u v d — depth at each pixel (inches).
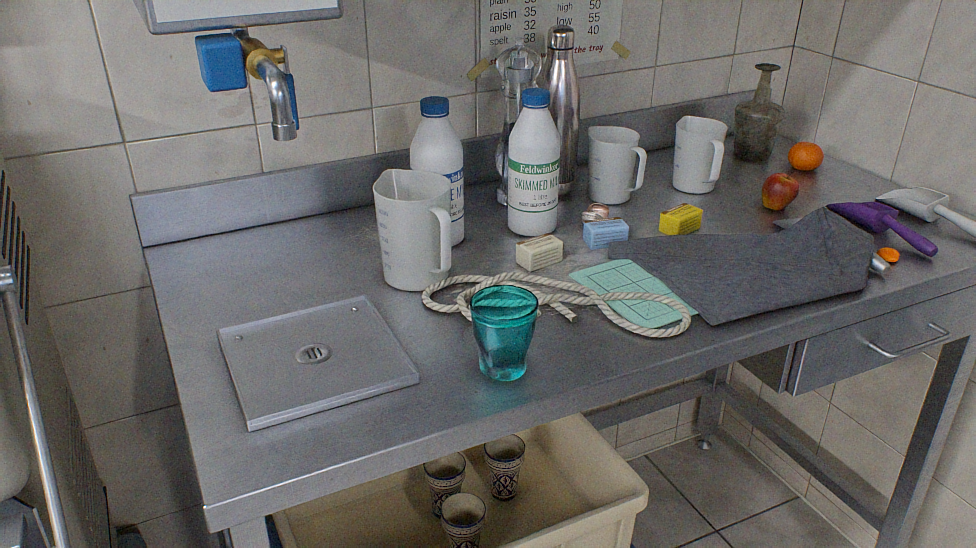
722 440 87.78
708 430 84.82
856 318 46.11
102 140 48.27
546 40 57.99
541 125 49.26
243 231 53.47
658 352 41.17
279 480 33.30
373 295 46.21
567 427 62.23
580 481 62.07
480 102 58.20
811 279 45.83
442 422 36.44
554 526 51.25
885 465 70.05
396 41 53.40
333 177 54.88
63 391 47.32
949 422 59.11
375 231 53.42
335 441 35.36
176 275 48.33
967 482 63.08
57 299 51.39
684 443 87.34
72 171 48.34
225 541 63.01
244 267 49.16
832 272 46.39
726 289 45.76
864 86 63.52
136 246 52.03
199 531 64.70
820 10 65.74
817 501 78.71
